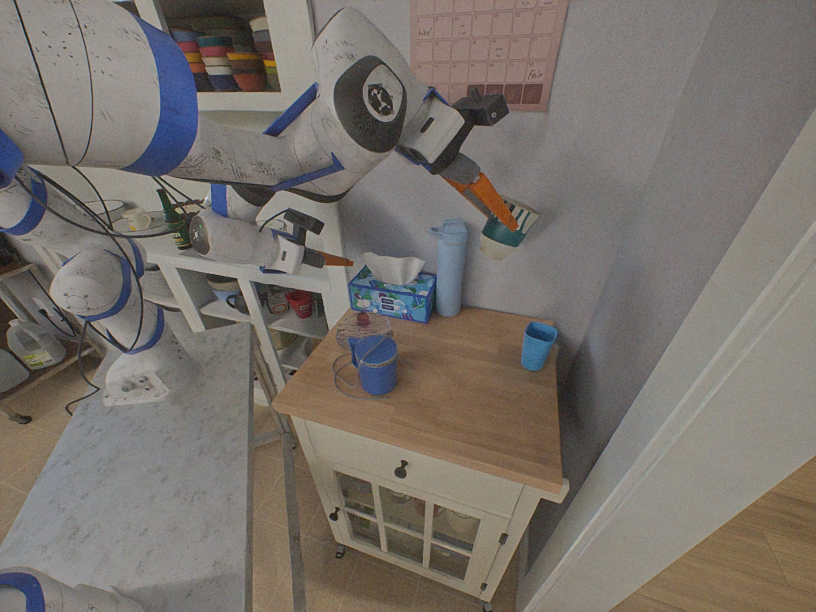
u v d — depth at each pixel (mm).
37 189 595
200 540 588
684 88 571
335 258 809
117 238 729
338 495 909
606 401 662
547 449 588
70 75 191
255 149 375
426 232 881
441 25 622
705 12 517
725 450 400
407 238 909
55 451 733
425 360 777
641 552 579
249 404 842
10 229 580
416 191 826
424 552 955
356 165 382
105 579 543
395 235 915
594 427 702
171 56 235
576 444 802
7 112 184
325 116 346
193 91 247
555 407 662
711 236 418
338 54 351
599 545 609
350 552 1190
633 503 510
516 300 912
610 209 714
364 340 683
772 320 302
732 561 1155
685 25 531
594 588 713
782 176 299
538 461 570
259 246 650
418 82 415
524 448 590
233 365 949
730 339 329
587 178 694
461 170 456
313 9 676
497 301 933
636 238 662
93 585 537
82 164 233
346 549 1174
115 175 1534
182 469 696
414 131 423
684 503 475
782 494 1338
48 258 1541
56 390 1835
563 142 672
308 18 673
